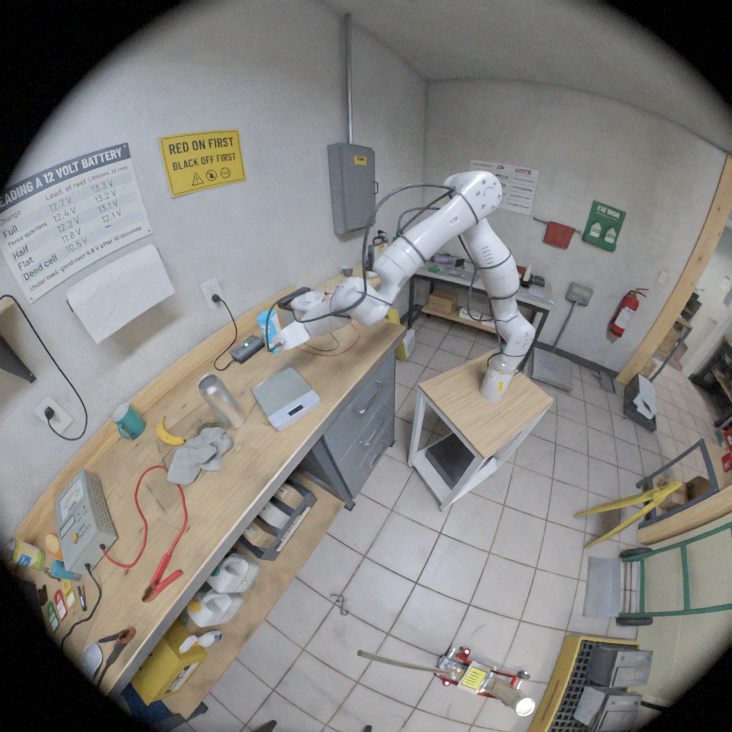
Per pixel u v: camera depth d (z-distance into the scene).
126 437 0.446
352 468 0.954
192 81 0.243
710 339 1.586
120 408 0.473
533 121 1.019
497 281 0.493
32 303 0.177
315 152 0.796
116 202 0.293
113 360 0.446
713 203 0.566
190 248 0.570
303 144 0.723
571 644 0.535
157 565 0.279
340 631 0.735
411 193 1.685
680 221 0.845
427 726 0.368
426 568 0.981
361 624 0.768
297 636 0.690
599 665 0.362
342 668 0.595
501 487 1.292
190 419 0.573
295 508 0.964
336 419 0.690
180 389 0.659
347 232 1.160
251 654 0.573
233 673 0.470
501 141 1.244
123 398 0.500
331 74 0.575
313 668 0.578
